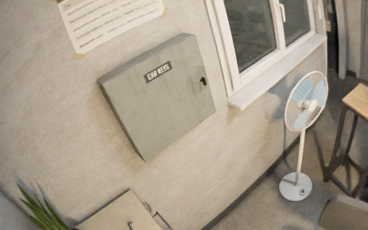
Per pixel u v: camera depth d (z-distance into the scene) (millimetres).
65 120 850
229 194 1815
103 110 943
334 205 824
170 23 979
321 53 2027
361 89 1272
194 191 1516
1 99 625
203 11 1054
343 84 2787
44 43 686
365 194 1481
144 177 1210
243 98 1370
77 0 698
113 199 1135
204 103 1137
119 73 844
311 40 1769
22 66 654
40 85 735
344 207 776
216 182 1631
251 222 1779
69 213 990
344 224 836
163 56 910
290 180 1949
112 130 1002
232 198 1875
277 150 2059
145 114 960
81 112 884
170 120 1050
